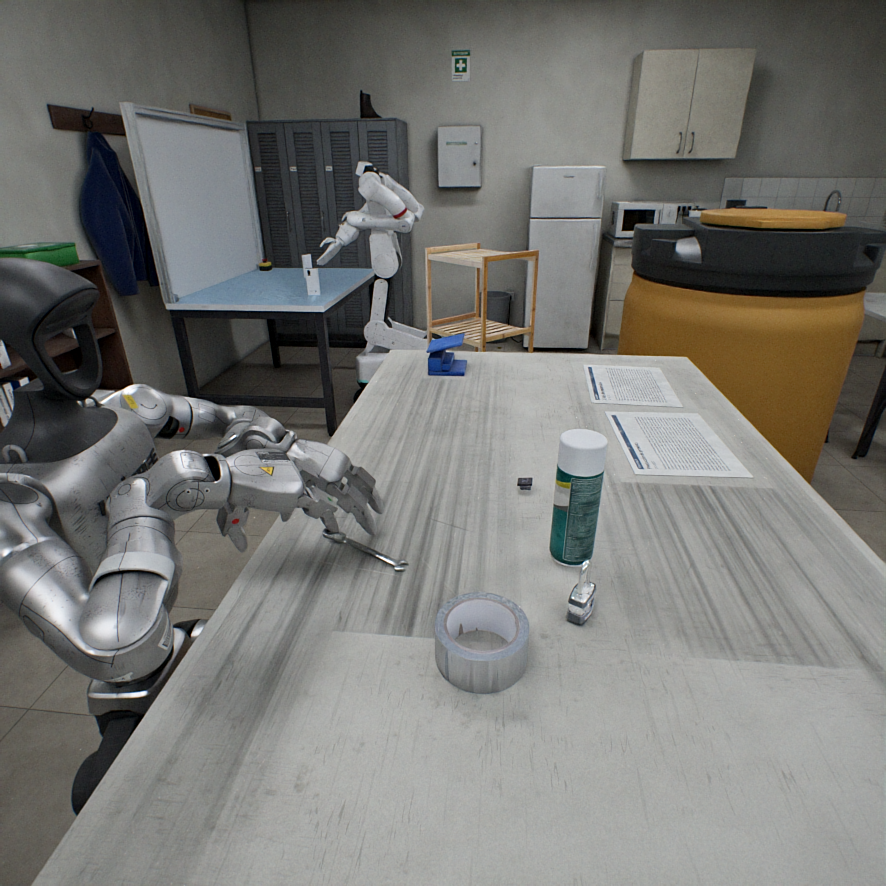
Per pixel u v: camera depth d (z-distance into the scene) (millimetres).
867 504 2556
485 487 968
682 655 627
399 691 587
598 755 520
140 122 2748
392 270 3273
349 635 659
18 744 1501
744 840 452
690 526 857
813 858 439
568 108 4529
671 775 502
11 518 499
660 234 2295
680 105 4165
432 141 4742
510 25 4327
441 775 504
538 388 1412
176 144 3052
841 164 4491
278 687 593
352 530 854
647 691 584
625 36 4279
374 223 3118
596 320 5079
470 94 4560
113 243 2893
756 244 1958
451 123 4667
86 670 443
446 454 1084
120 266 2937
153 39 3340
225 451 771
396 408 1299
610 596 716
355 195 4533
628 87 4422
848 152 4450
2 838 1284
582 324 4638
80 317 611
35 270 546
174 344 3698
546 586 735
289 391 3959
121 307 3168
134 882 428
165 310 3584
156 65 3381
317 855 445
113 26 3000
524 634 594
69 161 2743
